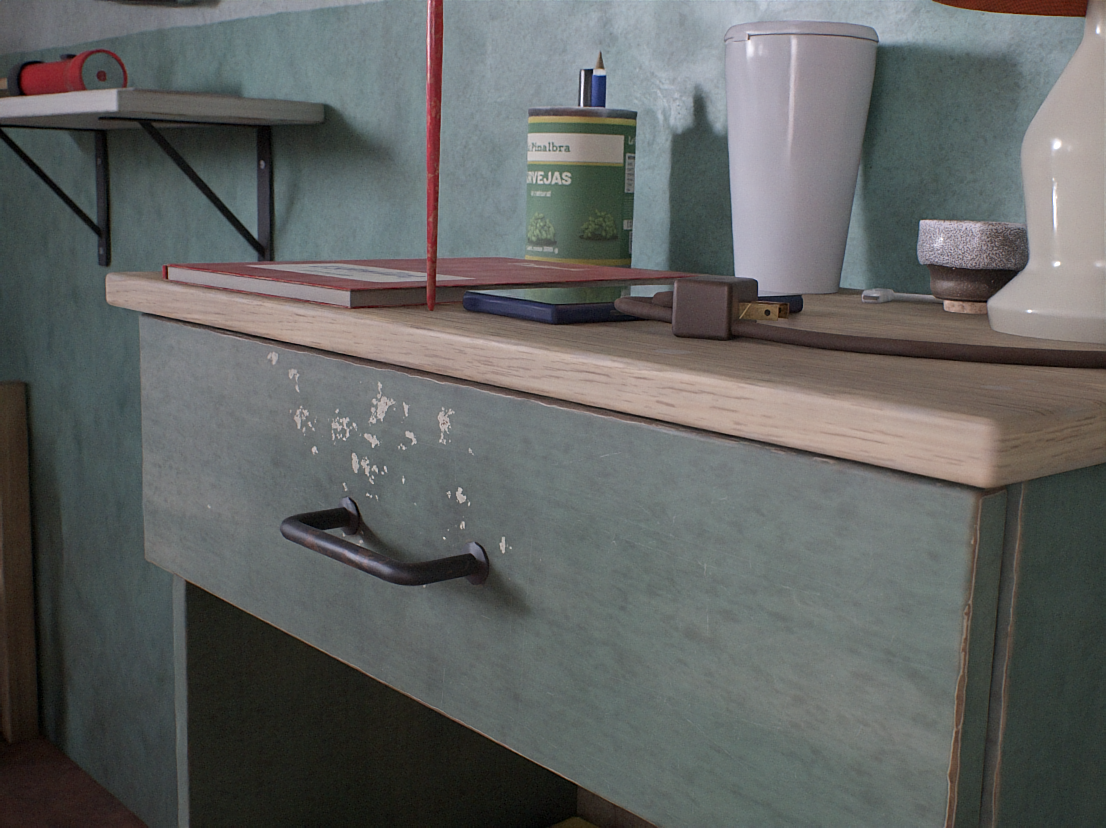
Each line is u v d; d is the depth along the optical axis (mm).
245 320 690
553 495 542
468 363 552
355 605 663
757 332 538
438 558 606
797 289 802
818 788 452
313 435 679
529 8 1088
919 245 709
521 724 571
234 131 1465
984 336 594
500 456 566
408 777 994
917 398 410
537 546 553
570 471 533
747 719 473
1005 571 414
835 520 437
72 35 1775
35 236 1933
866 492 427
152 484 828
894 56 833
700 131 959
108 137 1715
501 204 1136
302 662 919
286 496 705
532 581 557
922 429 391
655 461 497
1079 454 406
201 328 762
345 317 620
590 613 531
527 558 558
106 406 1795
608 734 530
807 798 456
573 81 1057
